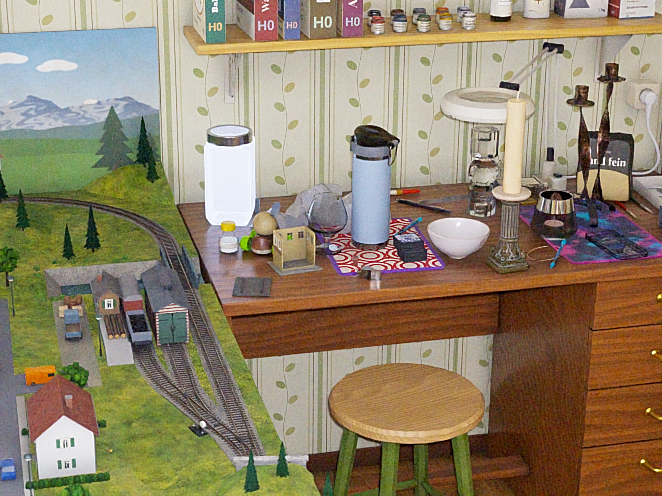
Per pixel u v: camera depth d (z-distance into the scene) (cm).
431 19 310.1
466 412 283.7
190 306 247.5
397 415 282.5
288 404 341.5
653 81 331.6
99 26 296.8
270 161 317.6
